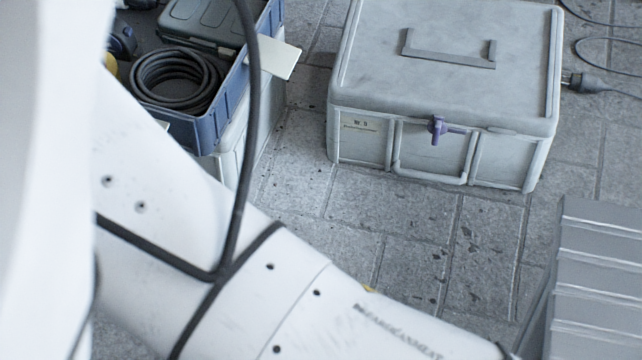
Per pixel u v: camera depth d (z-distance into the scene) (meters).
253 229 0.380
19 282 0.137
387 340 0.360
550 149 1.697
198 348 0.366
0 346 0.136
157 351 0.384
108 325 1.477
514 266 1.544
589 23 1.902
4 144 0.129
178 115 1.346
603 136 1.716
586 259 0.737
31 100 0.126
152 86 1.492
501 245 1.569
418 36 1.594
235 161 1.525
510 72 1.541
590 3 1.939
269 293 0.363
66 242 0.157
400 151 1.604
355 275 1.533
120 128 0.388
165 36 1.545
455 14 1.628
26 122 0.127
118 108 0.396
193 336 0.365
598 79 1.756
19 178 0.130
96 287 0.187
